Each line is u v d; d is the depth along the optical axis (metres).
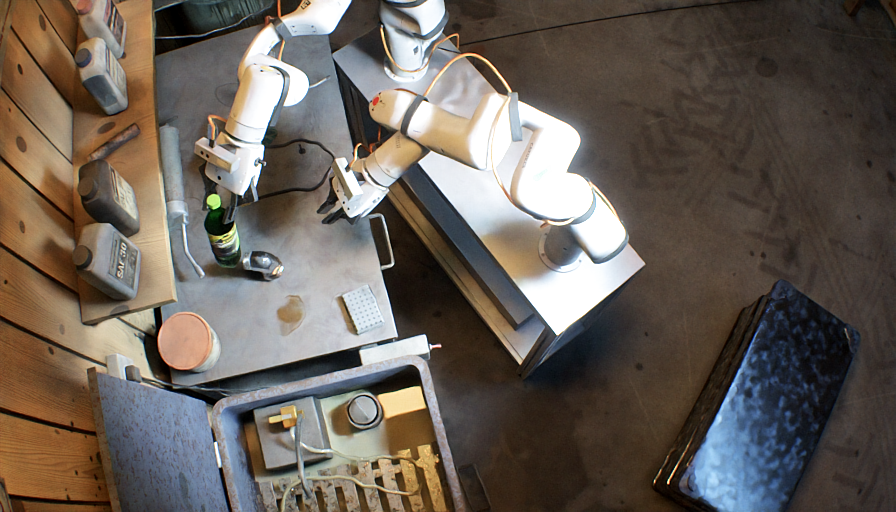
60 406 1.075
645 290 2.627
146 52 1.451
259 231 1.764
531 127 1.288
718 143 2.822
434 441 1.769
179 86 1.900
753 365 2.187
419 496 1.714
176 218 1.722
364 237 1.759
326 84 1.895
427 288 2.629
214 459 1.564
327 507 1.703
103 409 1.122
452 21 2.997
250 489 1.683
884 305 2.602
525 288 1.787
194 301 1.707
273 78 1.235
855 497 2.351
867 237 2.697
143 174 1.357
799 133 2.846
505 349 2.452
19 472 0.849
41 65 1.242
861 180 2.781
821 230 2.705
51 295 1.151
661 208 2.730
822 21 3.057
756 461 2.088
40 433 0.968
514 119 1.267
